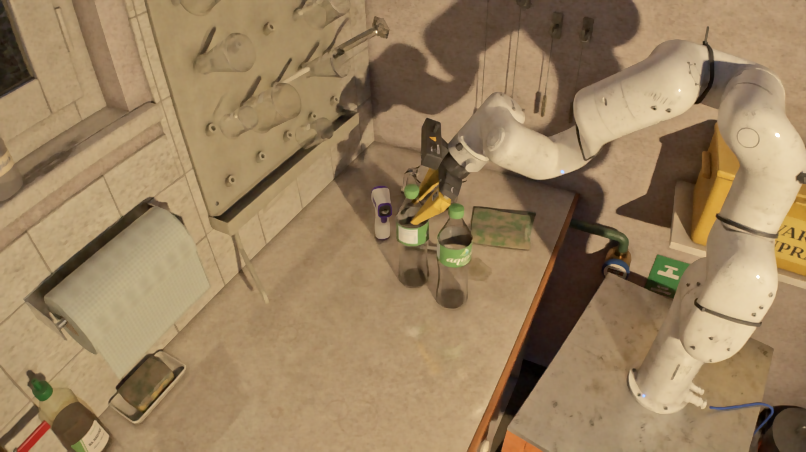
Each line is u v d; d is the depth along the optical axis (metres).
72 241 0.723
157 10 0.728
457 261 0.949
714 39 0.949
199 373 0.933
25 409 0.697
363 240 1.216
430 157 0.834
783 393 1.391
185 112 0.851
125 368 0.726
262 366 0.946
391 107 1.461
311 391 0.903
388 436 0.833
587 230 1.326
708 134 1.076
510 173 1.409
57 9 0.632
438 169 0.931
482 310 1.040
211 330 1.014
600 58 1.098
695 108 1.057
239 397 0.893
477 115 0.837
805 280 0.901
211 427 0.845
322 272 1.137
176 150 0.877
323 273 1.135
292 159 1.196
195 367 0.944
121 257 0.706
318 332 1.008
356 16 1.272
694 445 0.805
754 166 0.540
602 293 1.092
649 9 0.980
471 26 1.197
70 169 0.662
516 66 1.208
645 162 1.197
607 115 0.639
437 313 1.038
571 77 1.159
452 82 1.319
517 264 1.139
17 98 0.620
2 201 0.588
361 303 1.064
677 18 0.962
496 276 1.113
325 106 1.246
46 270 0.691
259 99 0.914
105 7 0.663
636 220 1.306
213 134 0.930
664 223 1.270
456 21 1.207
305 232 1.245
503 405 1.691
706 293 0.614
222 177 0.987
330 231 1.245
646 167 1.203
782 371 1.347
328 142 1.220
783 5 0.837
